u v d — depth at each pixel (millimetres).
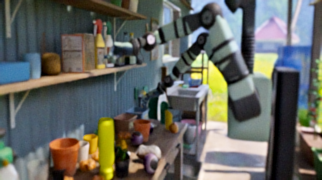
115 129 1914
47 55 1116
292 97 964
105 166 1129
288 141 983
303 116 2790
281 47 3322
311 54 2982
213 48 928
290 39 4288
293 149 981
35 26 1205
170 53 3846
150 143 1628
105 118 1159
